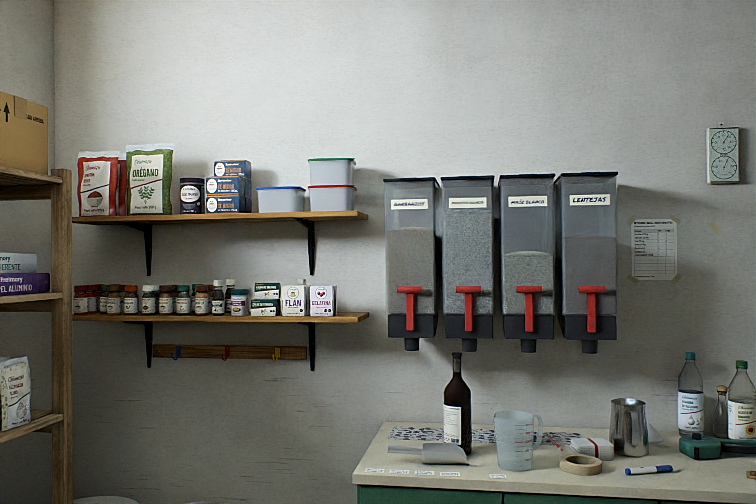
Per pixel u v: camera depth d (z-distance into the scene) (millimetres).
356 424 2351
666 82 2182
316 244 2382
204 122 2461
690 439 1909
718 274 2149
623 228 2201
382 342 2337
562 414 2229
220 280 2248
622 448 1892
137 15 2512
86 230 2540
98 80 2538
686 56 2172
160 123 2492
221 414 2439
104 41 2535
